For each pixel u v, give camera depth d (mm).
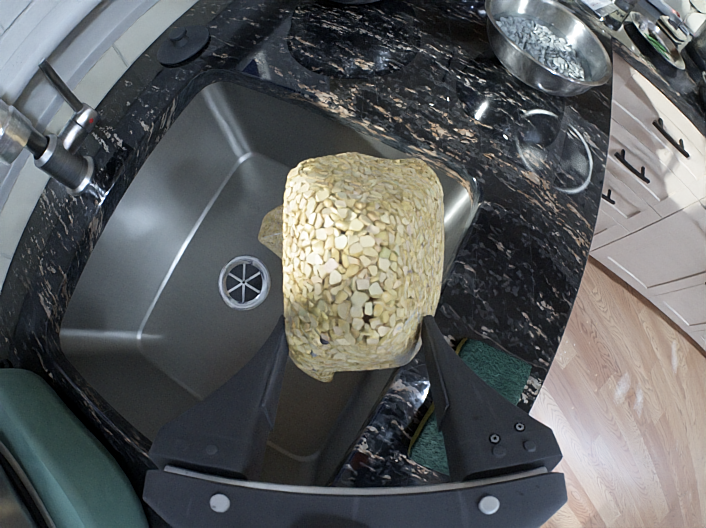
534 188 314
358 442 265
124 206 355
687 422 1053
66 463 175
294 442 459
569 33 315
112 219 343
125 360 420
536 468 87
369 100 333
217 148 481
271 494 77
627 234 880
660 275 922
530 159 322
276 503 74
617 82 489
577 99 345
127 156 321
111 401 301
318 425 465
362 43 353
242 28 363
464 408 109
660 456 1024
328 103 333
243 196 539
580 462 1055
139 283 448
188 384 474
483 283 294
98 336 388
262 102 395
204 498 73
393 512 73
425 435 241
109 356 393
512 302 290
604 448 1062
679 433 1043
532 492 72
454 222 407
